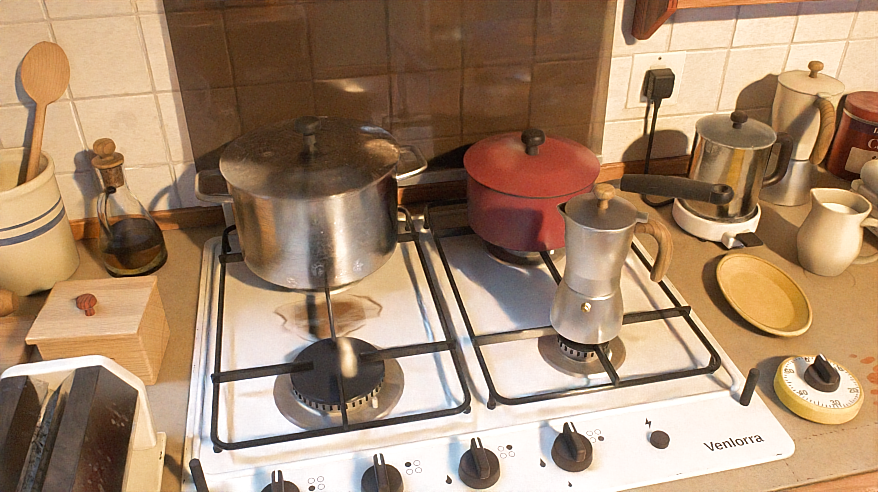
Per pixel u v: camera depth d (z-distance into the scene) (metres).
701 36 1.028
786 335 0.808
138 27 0.867
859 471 0.676
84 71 0.880
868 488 0.660
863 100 1.096
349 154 0.811
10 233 0.839
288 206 0.765
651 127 1.077
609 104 1.059
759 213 0.988
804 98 0.984
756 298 0.878
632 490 0.660
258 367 0.730
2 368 0.761
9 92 0.875
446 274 0.882
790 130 1.019
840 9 1.050
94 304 0.727
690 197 0.823
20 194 0.823
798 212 1.055
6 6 0.822
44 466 0.533
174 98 0.922
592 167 0.890
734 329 0.843
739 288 0.894
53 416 0.582
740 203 0.954
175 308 0.875
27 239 0.854
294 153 0.810
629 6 0.980
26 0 0.823
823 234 0.894
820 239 0.898
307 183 0.770
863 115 1.070
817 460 0.687
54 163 0.936
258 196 0.765
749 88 1.094
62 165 0.940
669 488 0.662
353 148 0.823
